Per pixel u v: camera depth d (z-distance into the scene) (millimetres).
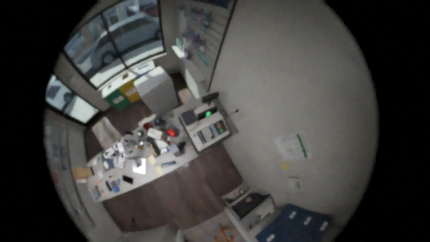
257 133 814
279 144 614
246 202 1136
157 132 752
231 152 1632
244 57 537
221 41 584
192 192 1583
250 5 229
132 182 705
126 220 963
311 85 266
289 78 359
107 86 1097
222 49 658
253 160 1074
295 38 205
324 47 112
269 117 615
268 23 254
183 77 2140
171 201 1442
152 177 788
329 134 243
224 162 1869
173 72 2110
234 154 1548
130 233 770
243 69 609
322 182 288
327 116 237
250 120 826
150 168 811
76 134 838
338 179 166
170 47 1418
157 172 815
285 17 162
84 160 920
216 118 908
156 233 874
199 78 1128
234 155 1568
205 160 1814
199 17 528
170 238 880
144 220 1127
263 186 1086
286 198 687
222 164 1850
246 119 873
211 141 880
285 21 179
